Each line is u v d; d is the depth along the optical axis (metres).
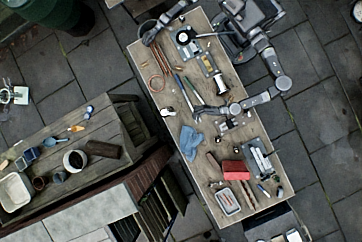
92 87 2.937
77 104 2.976
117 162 2.057
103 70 2.906
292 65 2.646
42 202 2.176
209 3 2.708
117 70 2.886
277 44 2.650
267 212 2.094
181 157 2.862
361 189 2.642
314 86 2.632
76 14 2.465
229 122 1.864
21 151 2.166
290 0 2.597
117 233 2.480
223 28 2.467
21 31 2.950
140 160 2.447
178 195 2.687
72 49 2.940
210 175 1.971
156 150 2.640
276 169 1.905
